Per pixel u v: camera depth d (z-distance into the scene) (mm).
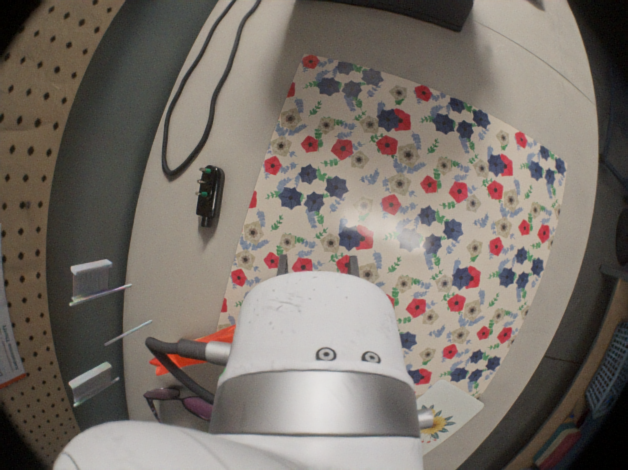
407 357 292
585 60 188
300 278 120
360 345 94
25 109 116
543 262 250
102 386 211
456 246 273
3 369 107
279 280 122
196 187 324
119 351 386
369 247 291
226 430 64
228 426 65
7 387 104
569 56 201
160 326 355
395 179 280
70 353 262
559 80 218
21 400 124
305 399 65
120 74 233
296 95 292
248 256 317
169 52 291
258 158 307
